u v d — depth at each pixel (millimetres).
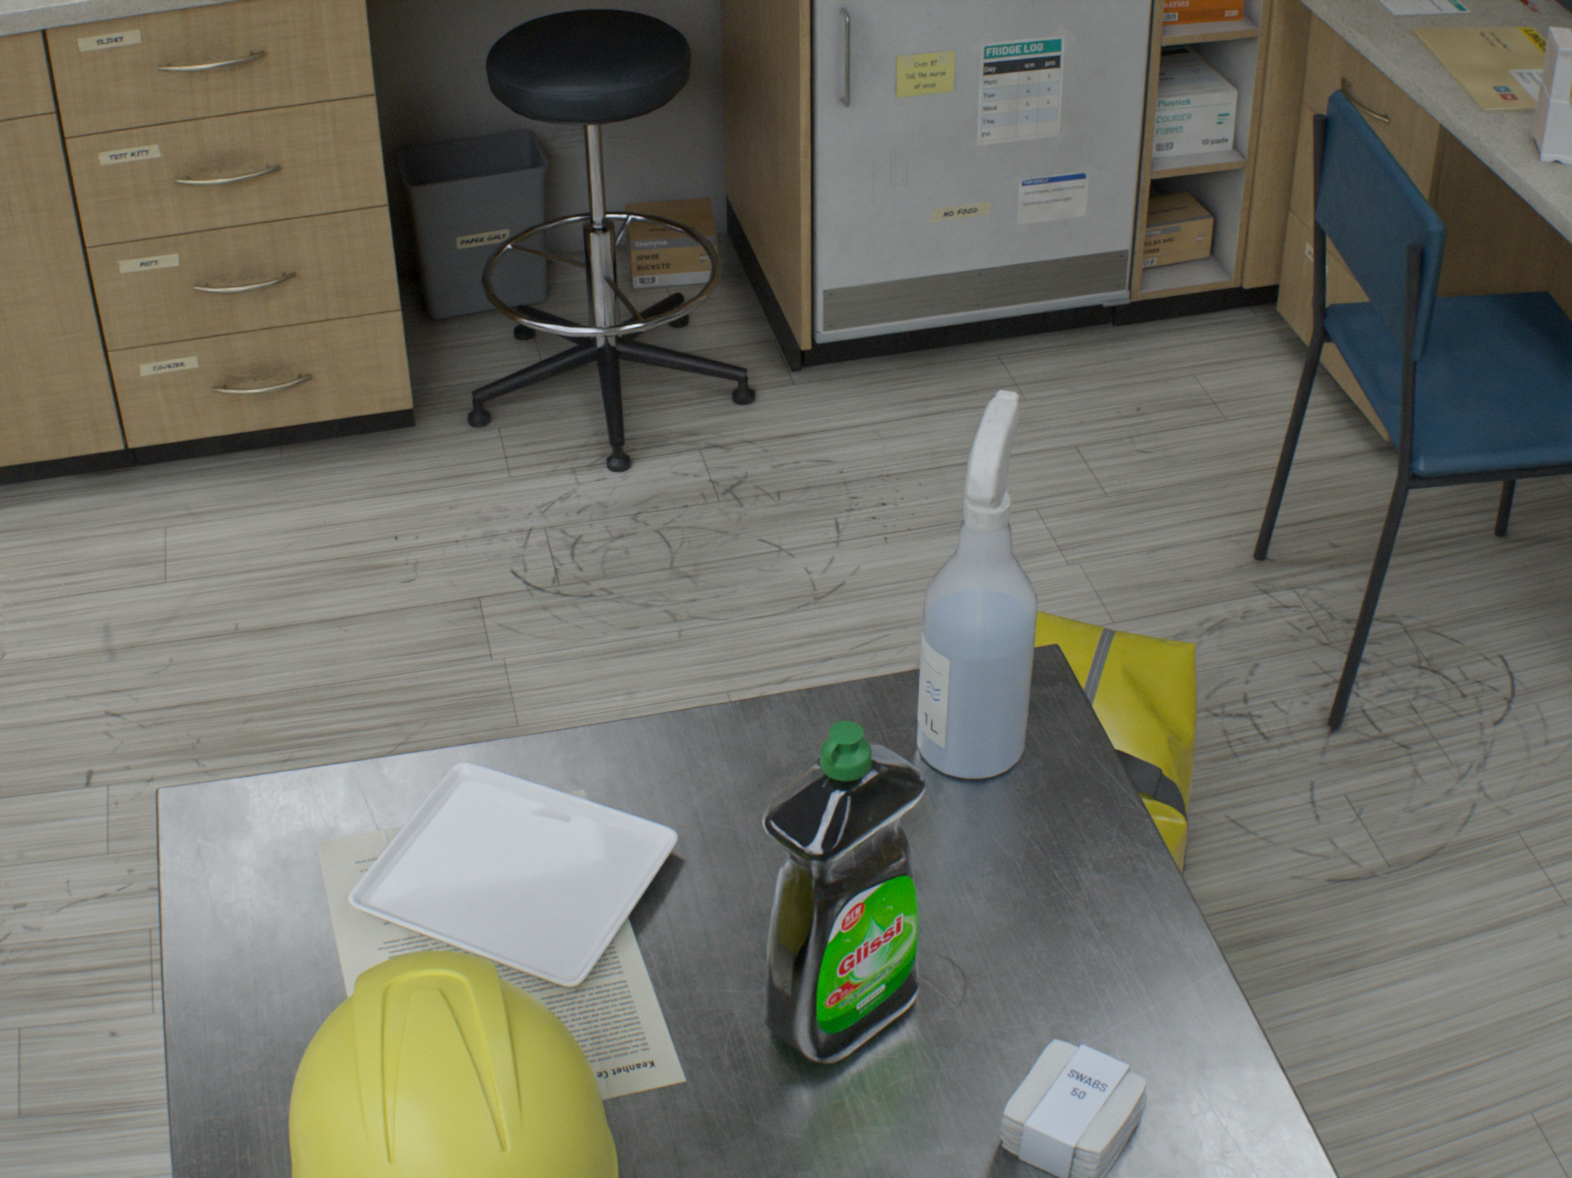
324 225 3224
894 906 1289
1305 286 3585
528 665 3025
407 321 3858
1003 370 3677
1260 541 3158
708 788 1551
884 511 3330
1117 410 3562
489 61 3277
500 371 3705
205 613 3132
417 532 3304
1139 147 3516
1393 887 2587
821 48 3270
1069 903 1439
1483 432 2640
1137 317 3796
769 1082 1309
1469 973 2446
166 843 1499
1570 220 2615
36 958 2518
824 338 3571
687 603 3142
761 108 3618
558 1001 1371
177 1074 1309
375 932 1426
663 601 3148
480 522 3325
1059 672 1654
